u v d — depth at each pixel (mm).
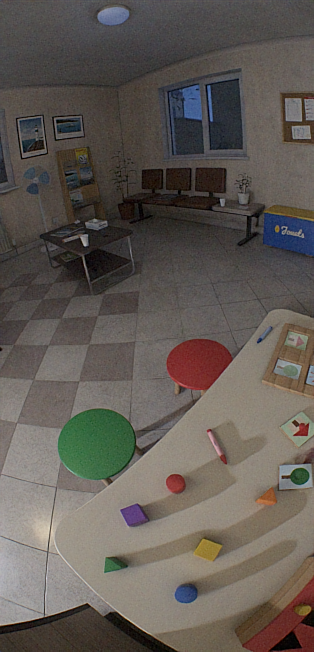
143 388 1120
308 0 826
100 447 600
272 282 1913
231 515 274
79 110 3120
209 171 3000
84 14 1121
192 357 936
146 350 1364
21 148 2668
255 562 178
